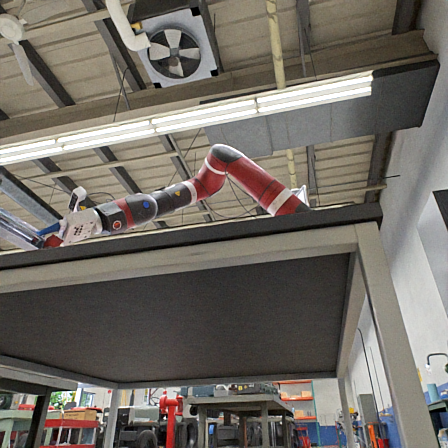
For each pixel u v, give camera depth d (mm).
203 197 1346
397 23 4567
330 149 6583
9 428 4326
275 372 1779
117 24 3234
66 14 4420
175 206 1238
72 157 6699
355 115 4718
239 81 4852
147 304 838
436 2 3987
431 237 2542
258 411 4187
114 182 7375
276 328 1049
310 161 6490
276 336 1134
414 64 4198
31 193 5860
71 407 10706
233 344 1220
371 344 11634
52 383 1752
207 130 4819
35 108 5680
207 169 1293
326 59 4673
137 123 4087
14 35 3611
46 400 1835
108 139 4223
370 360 12304
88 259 618
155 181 7373
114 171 6625
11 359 1330
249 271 682
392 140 6329
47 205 6205
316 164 7008
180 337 1120
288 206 1182
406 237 6286
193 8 3237
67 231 868
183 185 1278
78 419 4428
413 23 4630
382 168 7143
